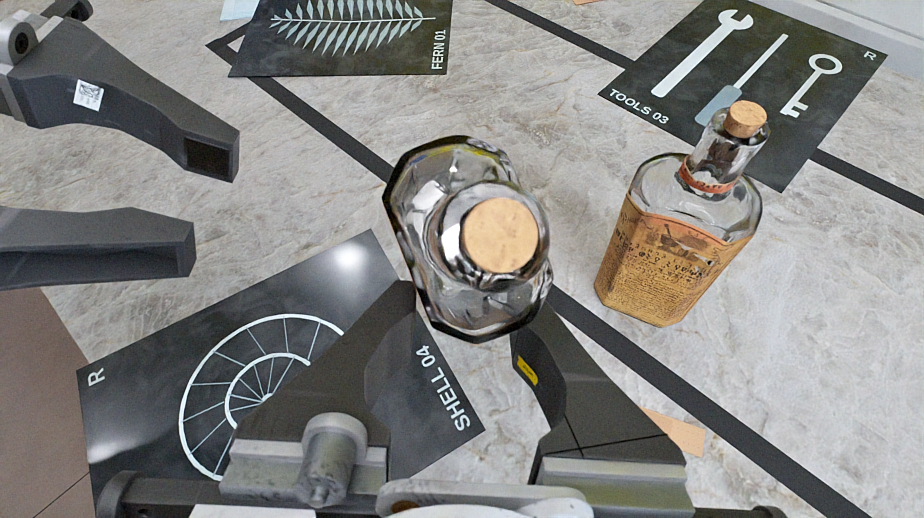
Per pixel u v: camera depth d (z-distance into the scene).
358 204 0.438
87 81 0.186
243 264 0.410
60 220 0.153
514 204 0.101
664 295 0.322
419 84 0.520
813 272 0.382
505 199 0.101
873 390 0.333
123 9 0.622
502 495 0.107
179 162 0.207
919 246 0.390
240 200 0.447
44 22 0.195
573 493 0.110
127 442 0.336
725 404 0.333
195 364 0.364
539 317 0.182
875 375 0.338
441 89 0.514
